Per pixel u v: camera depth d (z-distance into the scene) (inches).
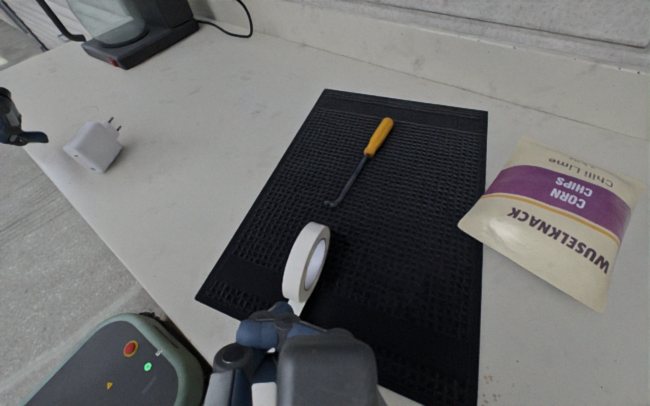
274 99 20.83
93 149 16.49
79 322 46.81
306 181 15.43
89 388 31.97
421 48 19.23
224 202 15.19
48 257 55.31
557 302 10.70
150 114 21.07
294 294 9.41
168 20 27.04
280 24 25.82
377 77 21.43
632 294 10.64
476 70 18.02
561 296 10.82
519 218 11.29
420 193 14.25
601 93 14.92
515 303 10.81
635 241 11.88
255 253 12.99
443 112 18.01
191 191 15.89
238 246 13.29
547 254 10.64
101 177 17.28
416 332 10.37
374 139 15.93
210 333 11.12
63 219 61.02
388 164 15.66
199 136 18.91
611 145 15.24
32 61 29.06
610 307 10.44
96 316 47.18
